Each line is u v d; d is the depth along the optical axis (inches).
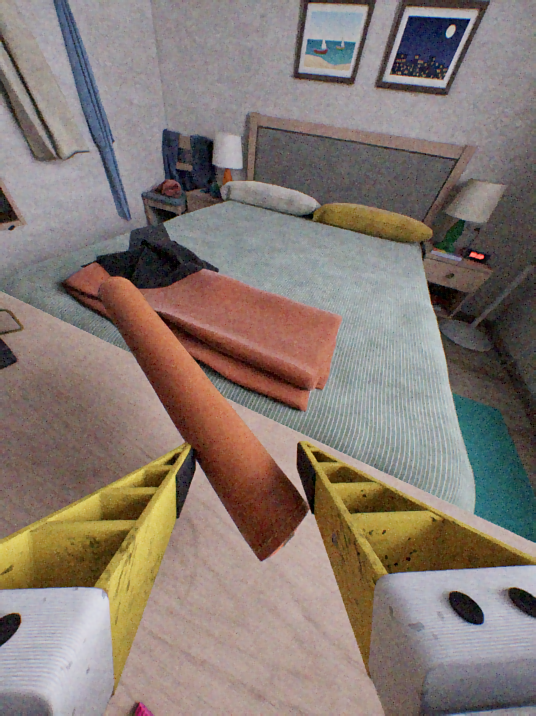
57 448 8.59
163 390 4.48
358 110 57.08
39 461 8.22
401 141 56.04
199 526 7.45
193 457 3.90
